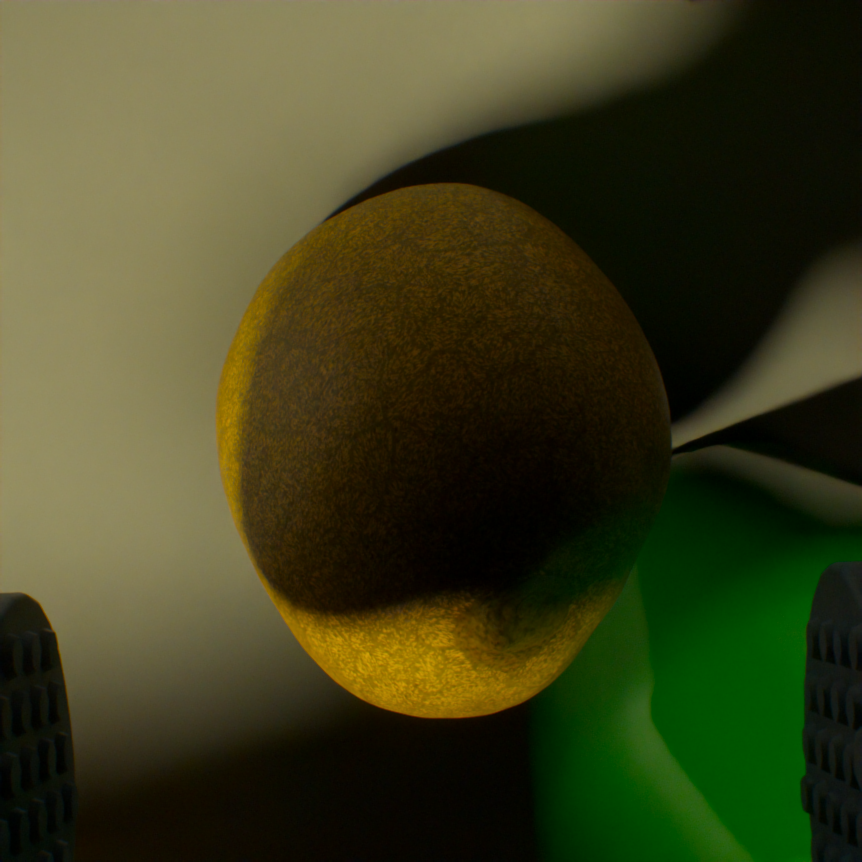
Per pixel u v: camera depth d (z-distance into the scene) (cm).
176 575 20.4
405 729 23.8
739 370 22.2
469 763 24.8
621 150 19.3
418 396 15.0
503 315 15.3
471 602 15.3
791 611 18.4
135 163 16.9
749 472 21.3
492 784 25.4
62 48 15.9
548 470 14.9
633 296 20.7
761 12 18.9
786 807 17.1
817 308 22.1
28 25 15.7
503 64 18.0
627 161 19.4
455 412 14.9
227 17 16.4
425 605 15.4
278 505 16.0
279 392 16.1
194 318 18.3
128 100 16.5
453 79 17.8
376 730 23.6
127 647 20.8
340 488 15.4
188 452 19.4
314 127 17.5
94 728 21.4
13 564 19.3
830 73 19.8
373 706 23.2
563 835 19.5
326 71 17.2
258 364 16.5
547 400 14.9
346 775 23.9
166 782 22.5
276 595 16.4
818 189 20.8
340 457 15.4
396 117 17.8
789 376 22.6
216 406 17.6
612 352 15.5
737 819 17.4
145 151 16.9
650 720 18.6
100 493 19.2
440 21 17.4
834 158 20.6
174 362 18.5
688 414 22.3
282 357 16.2
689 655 18.7
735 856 17.3
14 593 11.9
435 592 15.3
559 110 18.6
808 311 22.0
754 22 19.0
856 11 19.4
